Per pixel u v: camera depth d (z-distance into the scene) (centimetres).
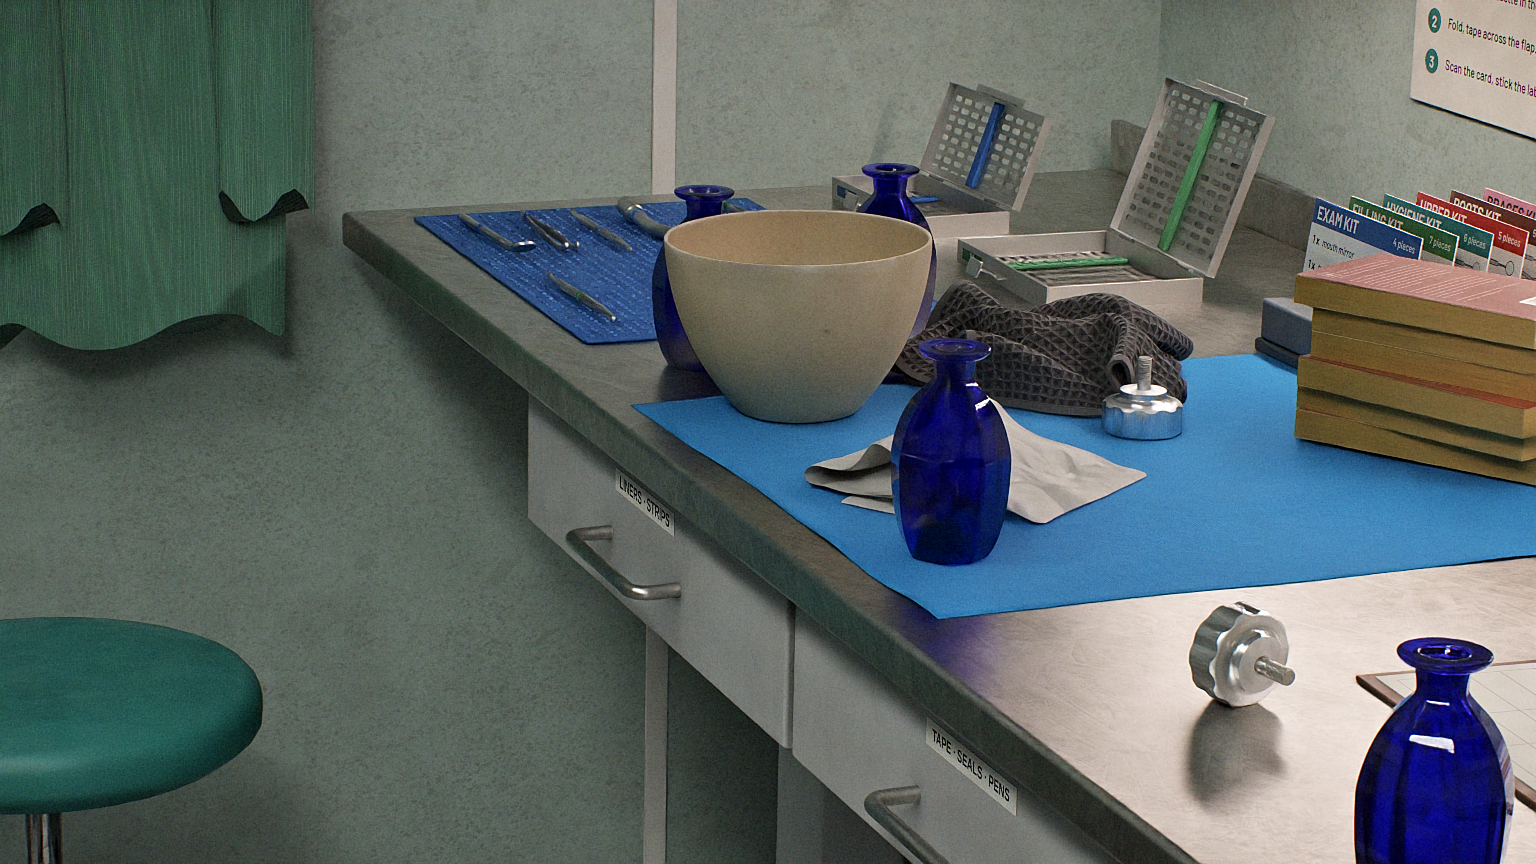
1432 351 237.6
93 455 315.1
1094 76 340.7
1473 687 196.3
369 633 328.6
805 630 223.0
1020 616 207.8
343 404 322.2
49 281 301.8
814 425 246.9
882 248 254.2
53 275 301.8
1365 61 307.5
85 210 302.4
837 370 243.2
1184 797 180.5
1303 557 219.8
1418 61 298.8
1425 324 236.9
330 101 314.8
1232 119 289.1
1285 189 306.8
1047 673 198.3
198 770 272.5
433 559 329.0
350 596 327.0
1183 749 187.1
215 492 319.9
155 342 314.6
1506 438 234.2
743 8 326.3
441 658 331.7
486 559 330.8
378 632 328.8
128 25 299.5
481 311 277.3
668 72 325.0
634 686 339.5
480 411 327.0
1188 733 189.5
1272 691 196.1
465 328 279.1
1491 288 240.4
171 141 303.2
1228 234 284.5
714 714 343.2
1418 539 223.8
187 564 320.7
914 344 260.1
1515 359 233.8
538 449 271.4
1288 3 318.9
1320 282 241.5
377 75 315.7
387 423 324.1
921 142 336.0
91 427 314.4
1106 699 194.4
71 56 298.5
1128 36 340.9
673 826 344.6
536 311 277.7
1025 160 309.7
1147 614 208.6
